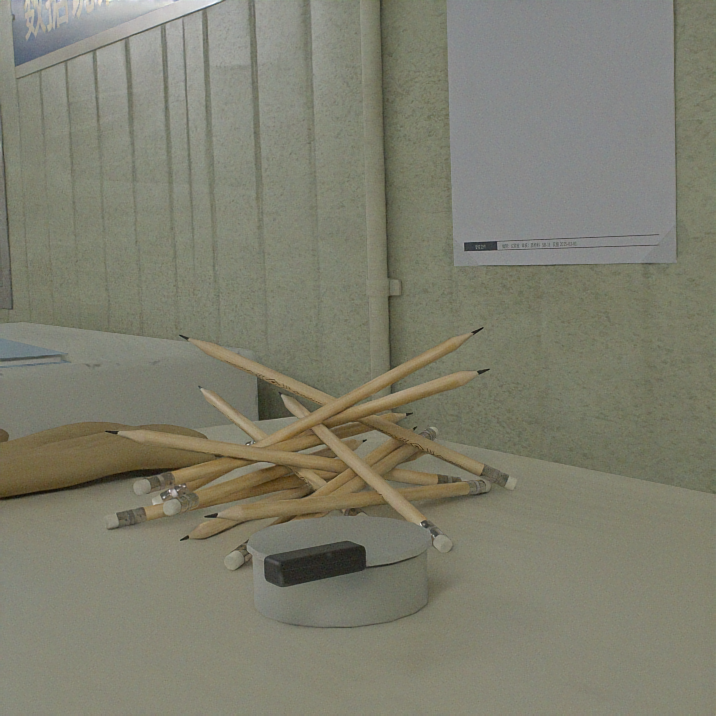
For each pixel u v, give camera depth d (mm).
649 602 434
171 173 1277
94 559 518
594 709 338
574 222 776
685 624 408
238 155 1149
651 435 738
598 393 772
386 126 943
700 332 699
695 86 689
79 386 974
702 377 701
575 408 791
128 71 1348
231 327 1189
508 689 355
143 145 1329
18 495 658
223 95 1164
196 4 1191
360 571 414
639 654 381
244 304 1163
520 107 811
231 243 1175
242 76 1130
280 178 1086
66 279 1563
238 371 1051
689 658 376
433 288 909
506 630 407
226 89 1158
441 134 886
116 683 370
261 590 431
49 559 520
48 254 1612
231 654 392
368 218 944
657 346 728
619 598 439
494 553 506
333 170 1012
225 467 580
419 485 650
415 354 935
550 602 437
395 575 420
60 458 661
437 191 896
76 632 420
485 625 413
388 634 407
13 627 428
